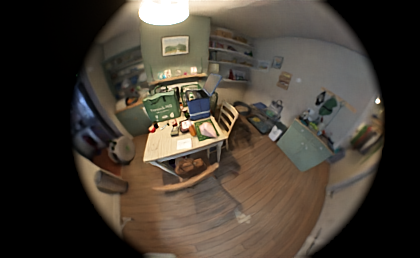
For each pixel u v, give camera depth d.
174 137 0.659
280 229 0.339
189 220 0.468
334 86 0.476
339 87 0.401
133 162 0.789
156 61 0.783
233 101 2.755
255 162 1.270
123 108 0.766
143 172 0.755
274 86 1.606
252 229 0.424
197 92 0.951
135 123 1.076
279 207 0.623
